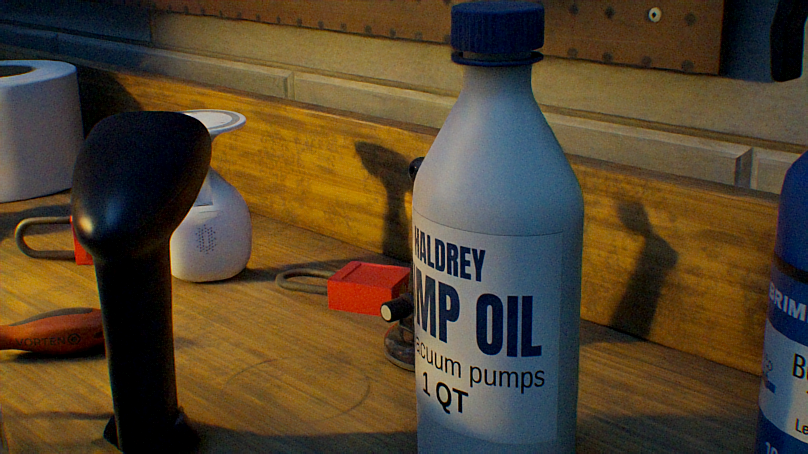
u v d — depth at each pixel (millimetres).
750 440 500
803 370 395
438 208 407
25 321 601
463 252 402
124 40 1036
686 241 574
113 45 1053
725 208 552
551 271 398
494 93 397
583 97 650
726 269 560
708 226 562
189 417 535
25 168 913
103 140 477
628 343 608
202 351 612
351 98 808
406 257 744
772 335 410
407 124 728
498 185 392
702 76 588
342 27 756
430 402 440
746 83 569
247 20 879
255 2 823
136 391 472
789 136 559
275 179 835
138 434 479
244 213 701
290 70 861
